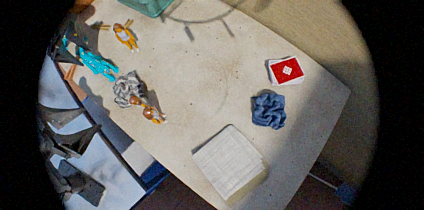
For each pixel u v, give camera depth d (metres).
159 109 0.388
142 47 0.420
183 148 0.370
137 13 0.444
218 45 0.418
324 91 0.392
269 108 0.383
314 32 0.350
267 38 0.422
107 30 0.434
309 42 0.385
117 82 0.383
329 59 0.381
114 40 0.427
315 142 0.368
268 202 0.344
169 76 0.403
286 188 0.349
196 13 0.439
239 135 0.358
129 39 0.366
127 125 0.381
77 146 0.276
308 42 0.387
